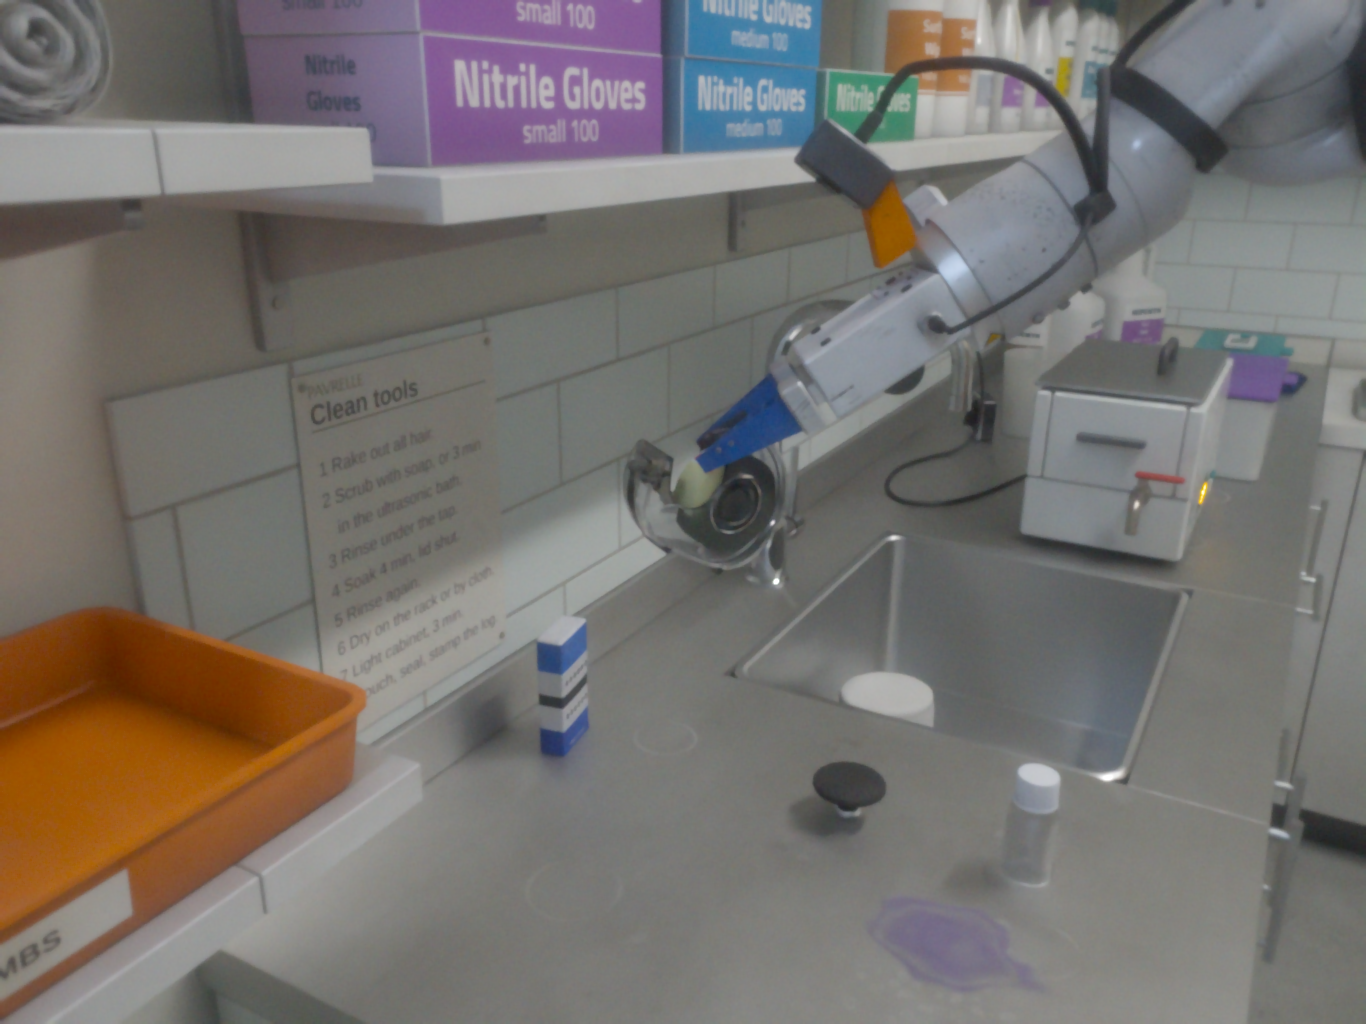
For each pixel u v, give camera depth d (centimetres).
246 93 67.2
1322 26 49.2
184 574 69.7
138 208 39.7
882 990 71.9
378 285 80.7
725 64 80.6
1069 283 54.2
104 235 40.1
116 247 63.0
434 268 85.5
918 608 150.8
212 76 66.4
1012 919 78.4
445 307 87.3
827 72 96.4
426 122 55.8
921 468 177.2
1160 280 263.2
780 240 138.6
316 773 51.4
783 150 86.8
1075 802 91.7
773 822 88.6
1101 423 137.3
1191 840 87.2
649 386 115.2
